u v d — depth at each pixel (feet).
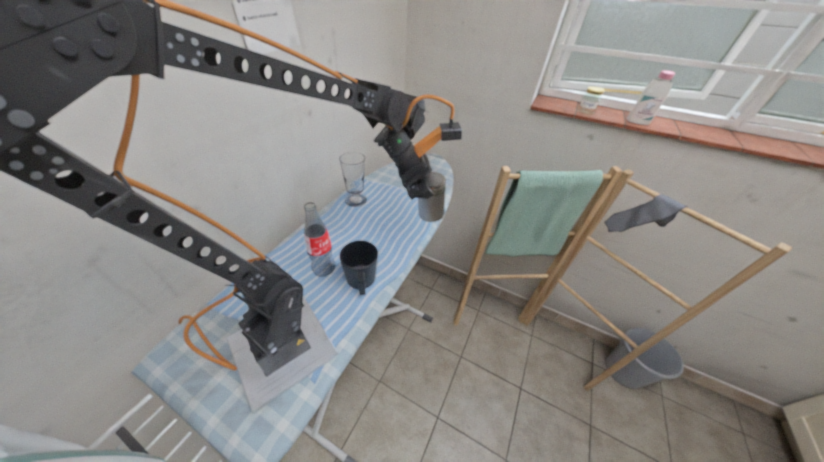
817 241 2.864
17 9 0.512
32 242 1.360
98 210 0.786
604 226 3.816
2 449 0.937
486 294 5.674
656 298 4.063
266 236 2.687
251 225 2.485
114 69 0.646
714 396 4.425
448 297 5.590
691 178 3.058
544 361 4.731
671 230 3.450
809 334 3.390
